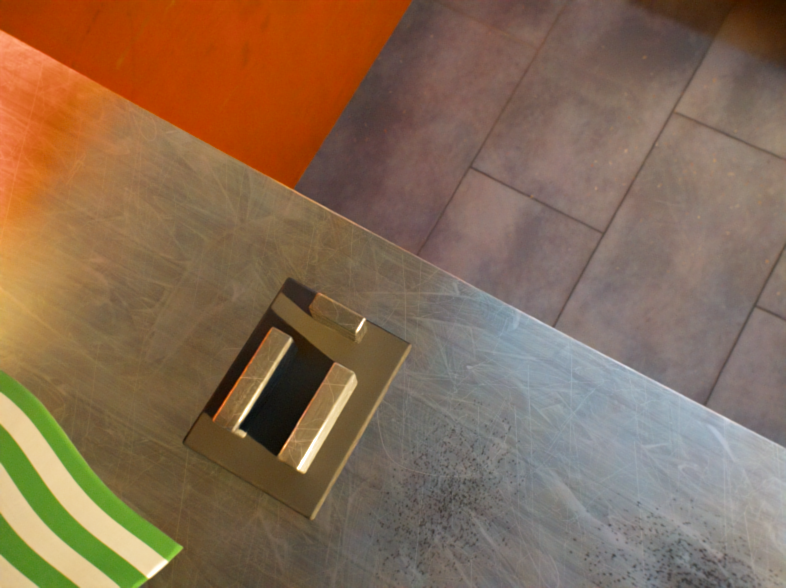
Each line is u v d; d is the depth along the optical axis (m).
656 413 0.572
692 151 1.606
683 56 1.663
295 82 1.346
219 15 1.024
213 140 1.174
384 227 1.574
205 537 0.554
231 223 0.616
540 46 1.676
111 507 0.559
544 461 0.564
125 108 0.643
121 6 0.844
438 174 1.603
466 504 0.556
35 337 0.594
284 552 0.550
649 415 0.572
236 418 0.528
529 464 0.563
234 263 0.607
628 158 1.605
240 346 0.590
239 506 0.559
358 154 1.618
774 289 1.528
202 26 1.000
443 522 0.554
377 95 1.653
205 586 0.545
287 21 1.208
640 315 1.518
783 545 0.548
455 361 0.584
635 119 1.628
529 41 1.680
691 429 0.569
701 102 1.634
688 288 1.531
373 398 0.569
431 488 0.560
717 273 1.538
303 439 0.524
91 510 0.558
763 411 1.467
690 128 1.620
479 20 1.695
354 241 0.611
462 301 0.596
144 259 0.609
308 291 0.592
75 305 0.600
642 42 1.673
